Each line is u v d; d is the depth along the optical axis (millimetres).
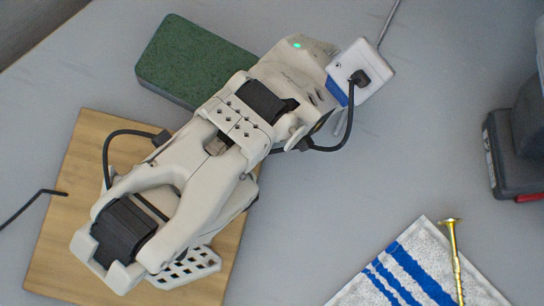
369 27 941
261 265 888
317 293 882
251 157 704
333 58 934
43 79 927
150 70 896
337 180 907
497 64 934
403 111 922
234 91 733
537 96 784
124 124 902
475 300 878
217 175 695
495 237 895
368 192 904
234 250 876
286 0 947
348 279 886
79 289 867
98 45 935
